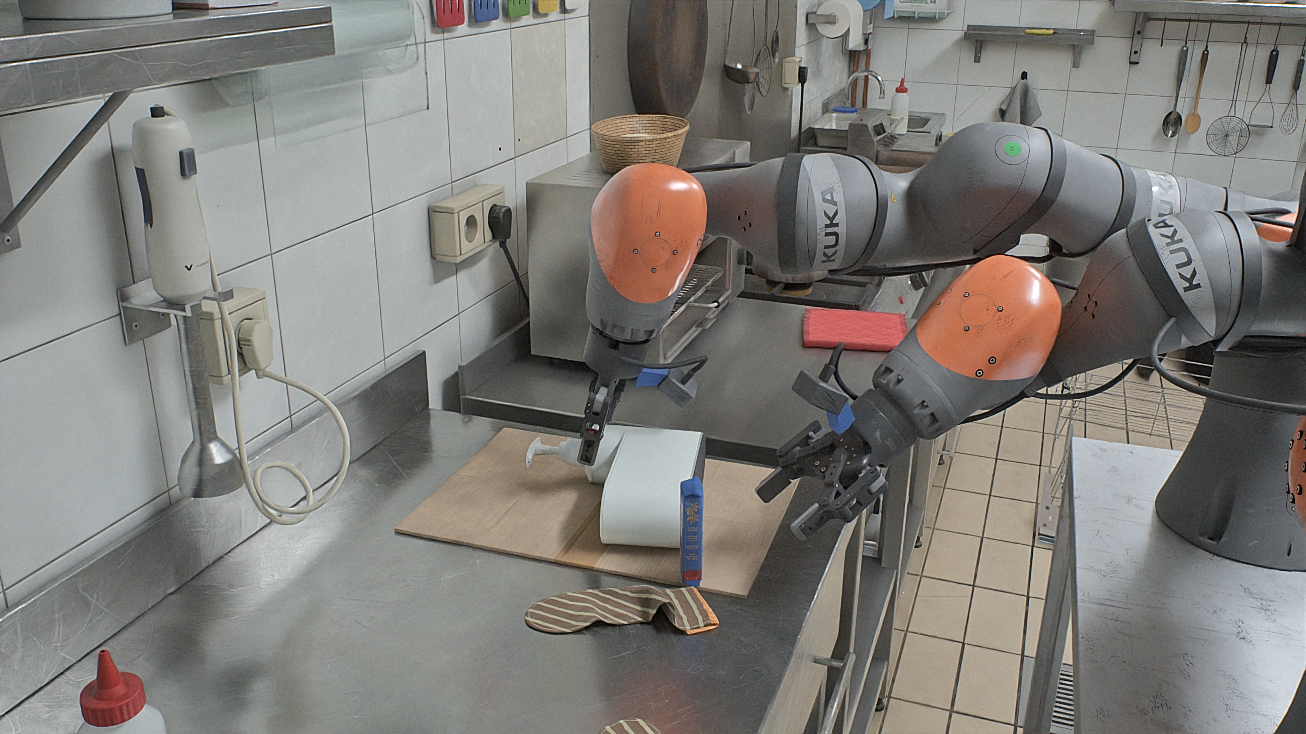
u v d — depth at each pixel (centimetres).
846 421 114.3
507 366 177.6
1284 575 133.8
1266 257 108.2
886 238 127.7
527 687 102.6
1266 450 134.0
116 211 104.3
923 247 132.2
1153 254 108.4
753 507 134.0
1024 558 285.4
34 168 95.2
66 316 100.5
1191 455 143.5
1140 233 110.5
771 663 106.3
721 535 127.8
